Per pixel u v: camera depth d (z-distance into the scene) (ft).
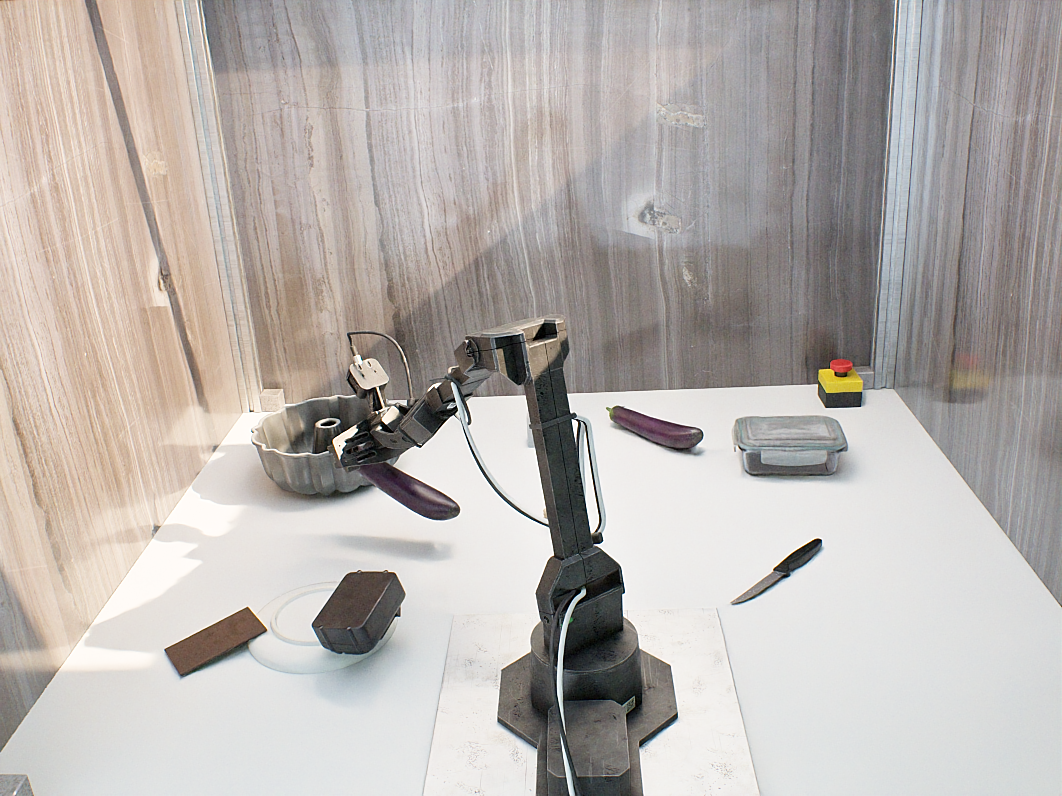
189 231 6.021
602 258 6.508
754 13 5.932
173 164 5.808
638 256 6.495
